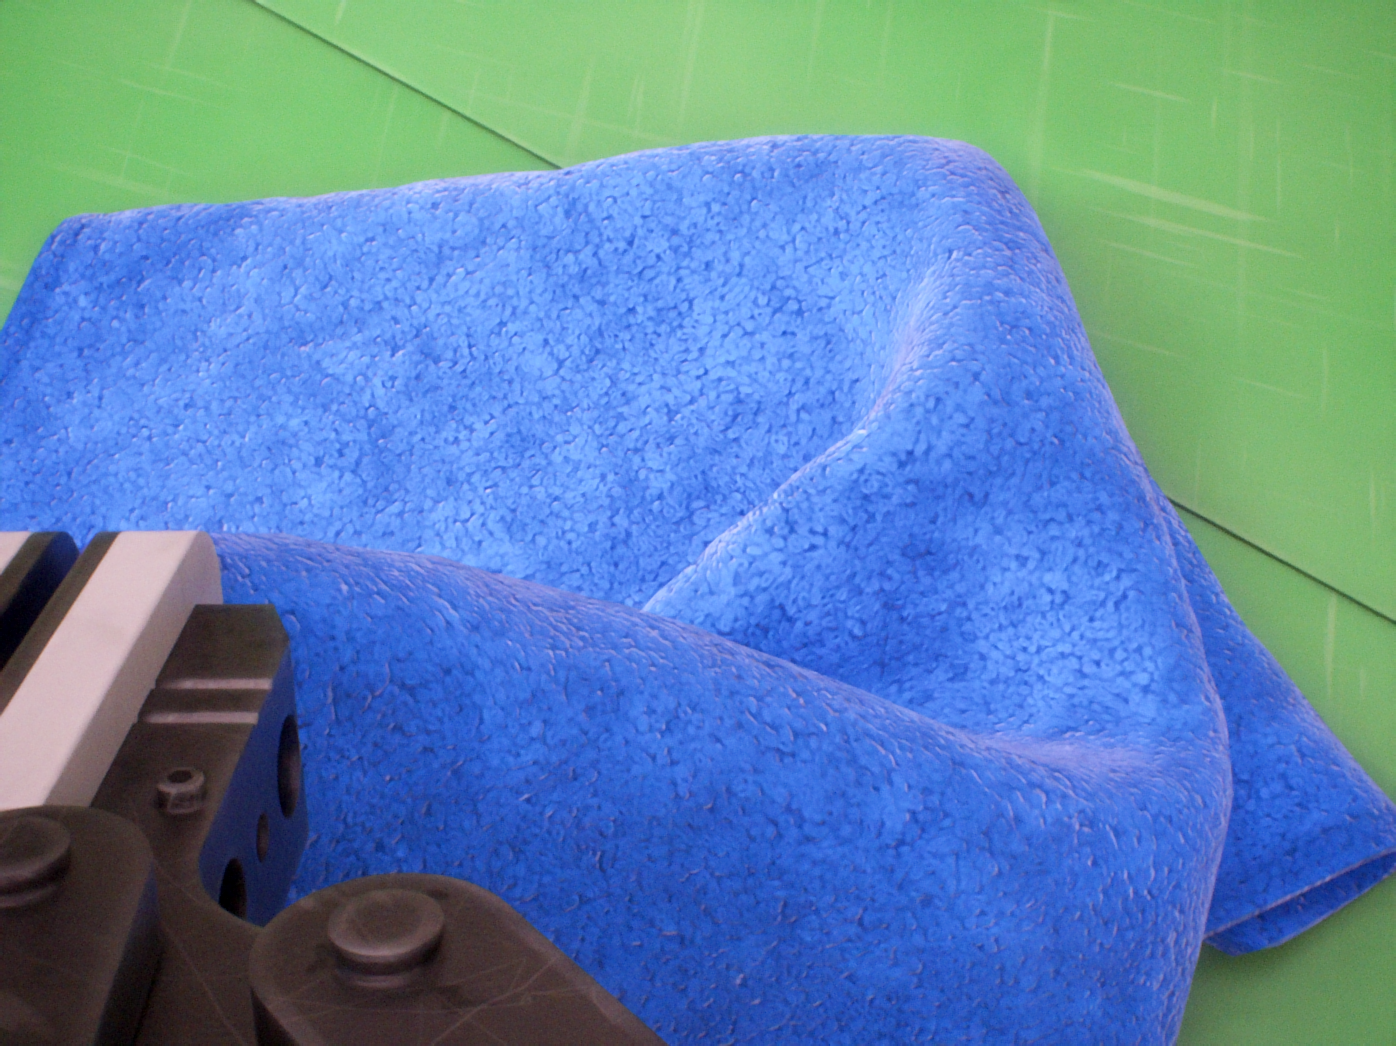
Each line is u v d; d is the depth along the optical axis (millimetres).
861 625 222
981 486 220
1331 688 239
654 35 286
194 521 250
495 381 249
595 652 176
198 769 115
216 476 251
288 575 159
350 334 254
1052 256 237
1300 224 266
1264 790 222
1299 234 266
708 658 183
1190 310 261
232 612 133
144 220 269
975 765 192
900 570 221
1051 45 281
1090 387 227
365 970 88
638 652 179
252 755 119
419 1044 85
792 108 279
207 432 254
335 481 246
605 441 244
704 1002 186
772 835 182
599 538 238
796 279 245
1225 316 261
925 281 233
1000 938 191
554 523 239
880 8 286
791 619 221
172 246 266
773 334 246
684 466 242
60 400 261
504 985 88
